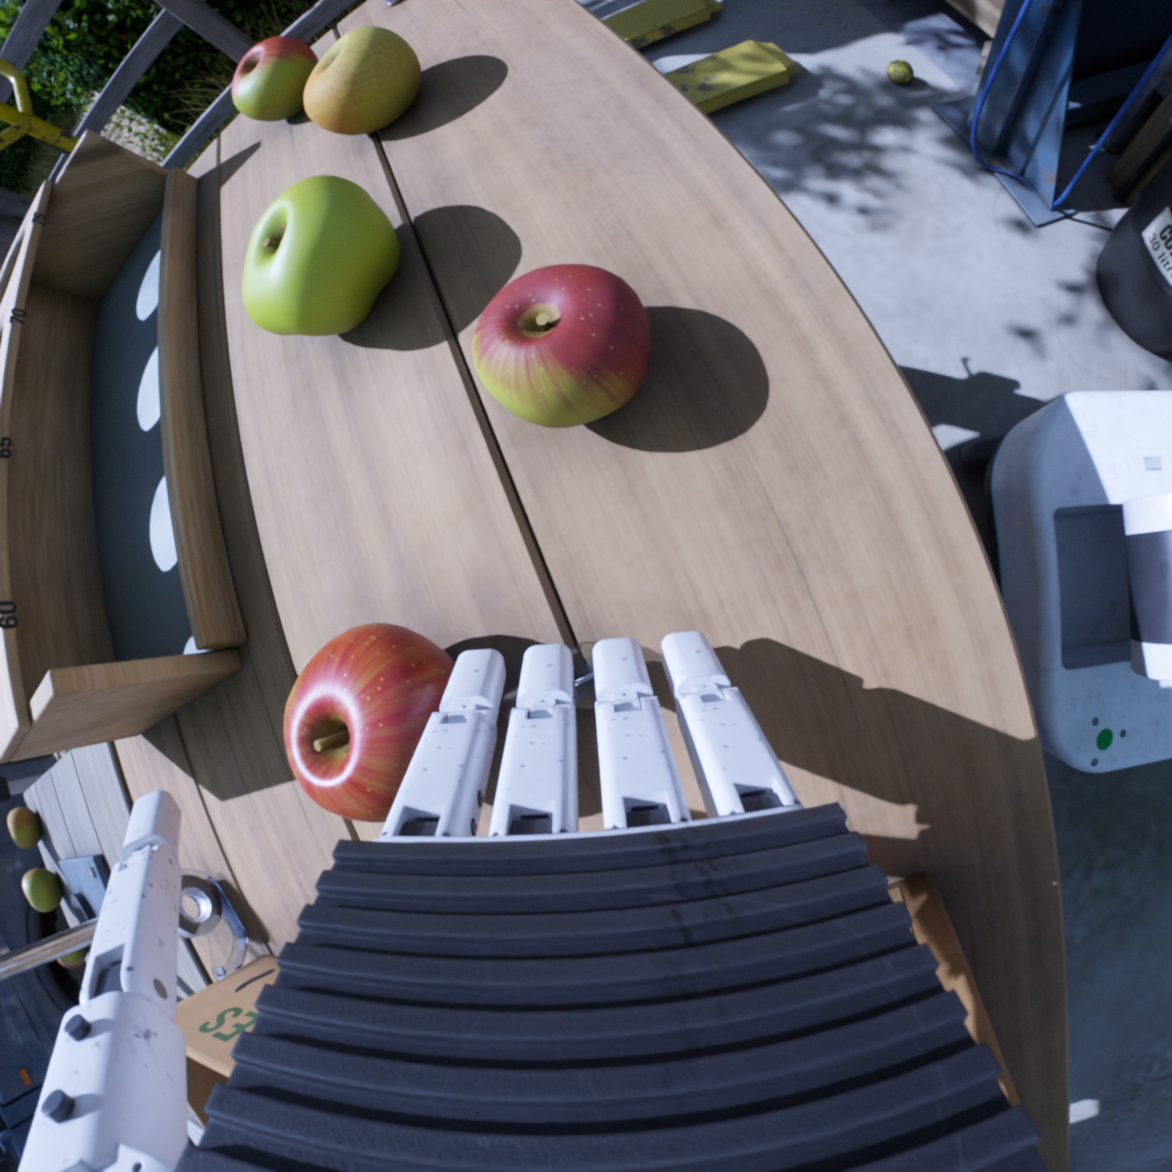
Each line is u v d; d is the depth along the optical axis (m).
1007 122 0.619
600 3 1.059
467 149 0.212
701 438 0.178
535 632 0.202
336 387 0.238
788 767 0.169
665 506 0.184
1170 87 0.379
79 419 0.339
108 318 0.347
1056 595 0.496
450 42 0.218
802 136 0.902
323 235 0.170
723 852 0.065
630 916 0.055
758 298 0.168
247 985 0.231
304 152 0.260
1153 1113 0.518
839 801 0.163
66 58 0.969
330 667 0.165
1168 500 0.316
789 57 0.831
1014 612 0.597
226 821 0.286
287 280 0.176
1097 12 0.389
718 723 0.113
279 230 0.181
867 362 0.156
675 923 0.053
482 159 0.208
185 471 0.257
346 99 0.191
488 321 0.153
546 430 0.199
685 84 0.913
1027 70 0.478
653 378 0.184
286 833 0.261
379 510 0.228
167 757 0.312
